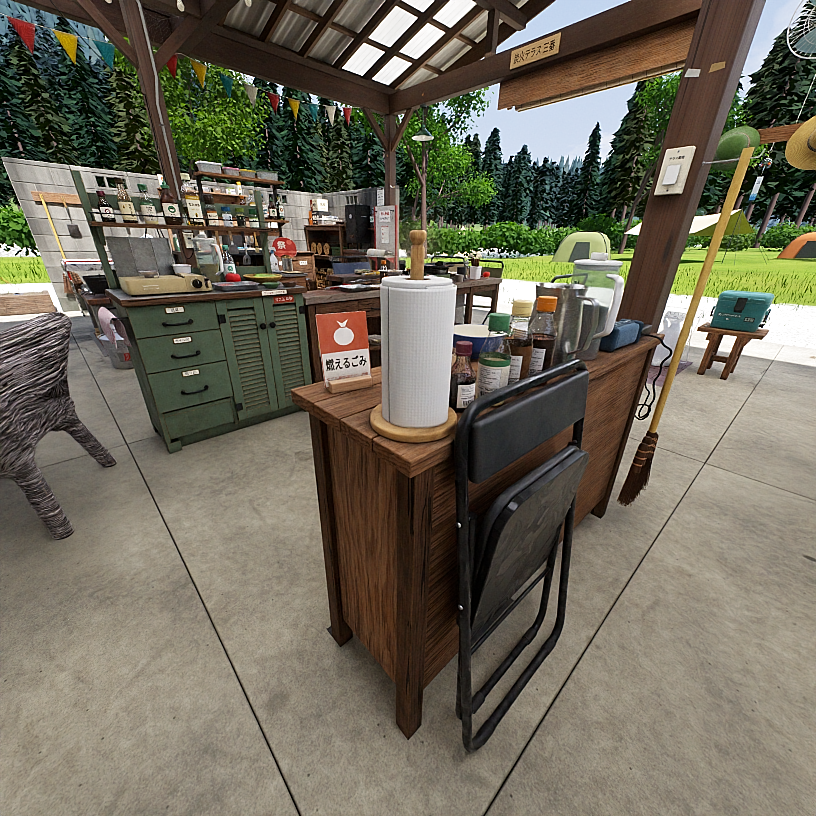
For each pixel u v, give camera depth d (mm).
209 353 1925
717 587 1274
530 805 782
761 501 1699
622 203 40320
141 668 1010
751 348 4109
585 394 813
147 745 864
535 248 23435
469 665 732
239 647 1060
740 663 1052
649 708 945
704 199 35968
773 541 1476
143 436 2139
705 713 940
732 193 1098
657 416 1398
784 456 2058
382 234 5892
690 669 1032
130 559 1339
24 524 1495
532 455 872
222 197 6067
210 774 819
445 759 844
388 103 5130
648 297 1314
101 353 3565
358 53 4557
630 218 27053
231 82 3949
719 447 2133
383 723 902
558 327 831
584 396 812
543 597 1066
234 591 1223
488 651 1059
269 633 1097
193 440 2069
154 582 1252
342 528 856
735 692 985
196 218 1936
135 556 1351
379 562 764
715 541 1467
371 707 931
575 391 774
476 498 744
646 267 1294
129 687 970
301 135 44114
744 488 1785
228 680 983
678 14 2921
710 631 1132
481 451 583
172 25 3459
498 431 604
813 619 1181
